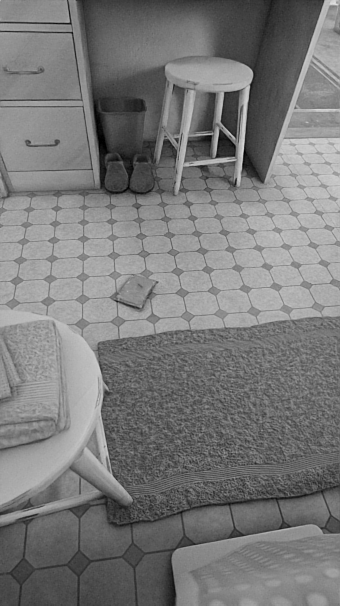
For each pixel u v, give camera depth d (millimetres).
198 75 1192
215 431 847
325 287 1180
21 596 647
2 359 416
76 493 758
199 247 1281
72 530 715
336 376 957
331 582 247
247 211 1433
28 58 1065
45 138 1278
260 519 742
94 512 737
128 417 861
